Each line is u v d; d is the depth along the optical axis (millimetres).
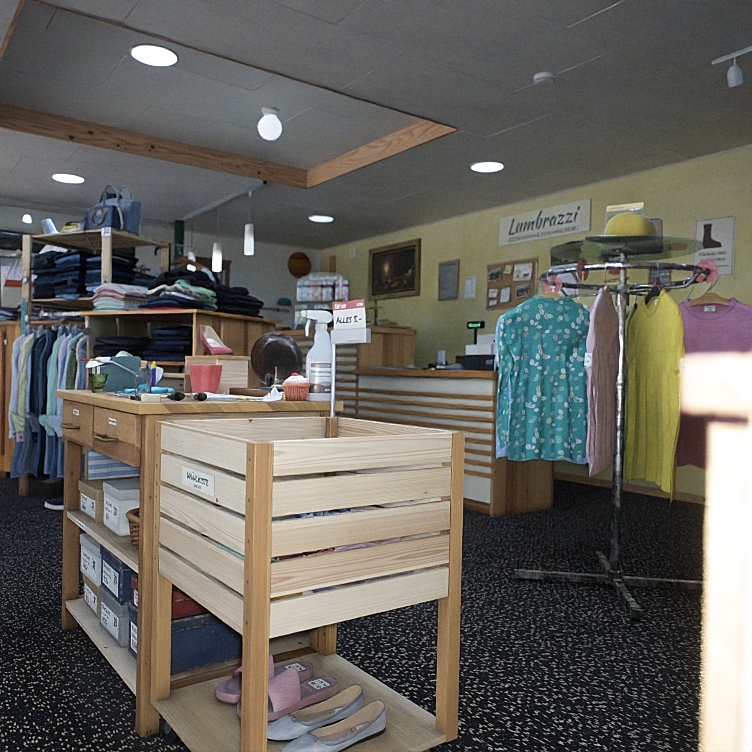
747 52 3247
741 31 3098
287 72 3633
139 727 1650
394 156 5016
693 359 349
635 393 2725
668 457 2401
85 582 2265
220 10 3016
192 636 1790
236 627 1251
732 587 339
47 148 5010
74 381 4291
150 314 3946
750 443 330
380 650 2188
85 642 2200
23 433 4486
